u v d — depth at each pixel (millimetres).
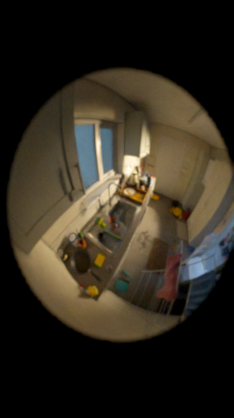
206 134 622
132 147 1157
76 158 316
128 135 1065
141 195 1368
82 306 214
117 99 589
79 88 200
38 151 138
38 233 206
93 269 588
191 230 1530
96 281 513
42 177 194
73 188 368
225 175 426
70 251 675
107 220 1007
